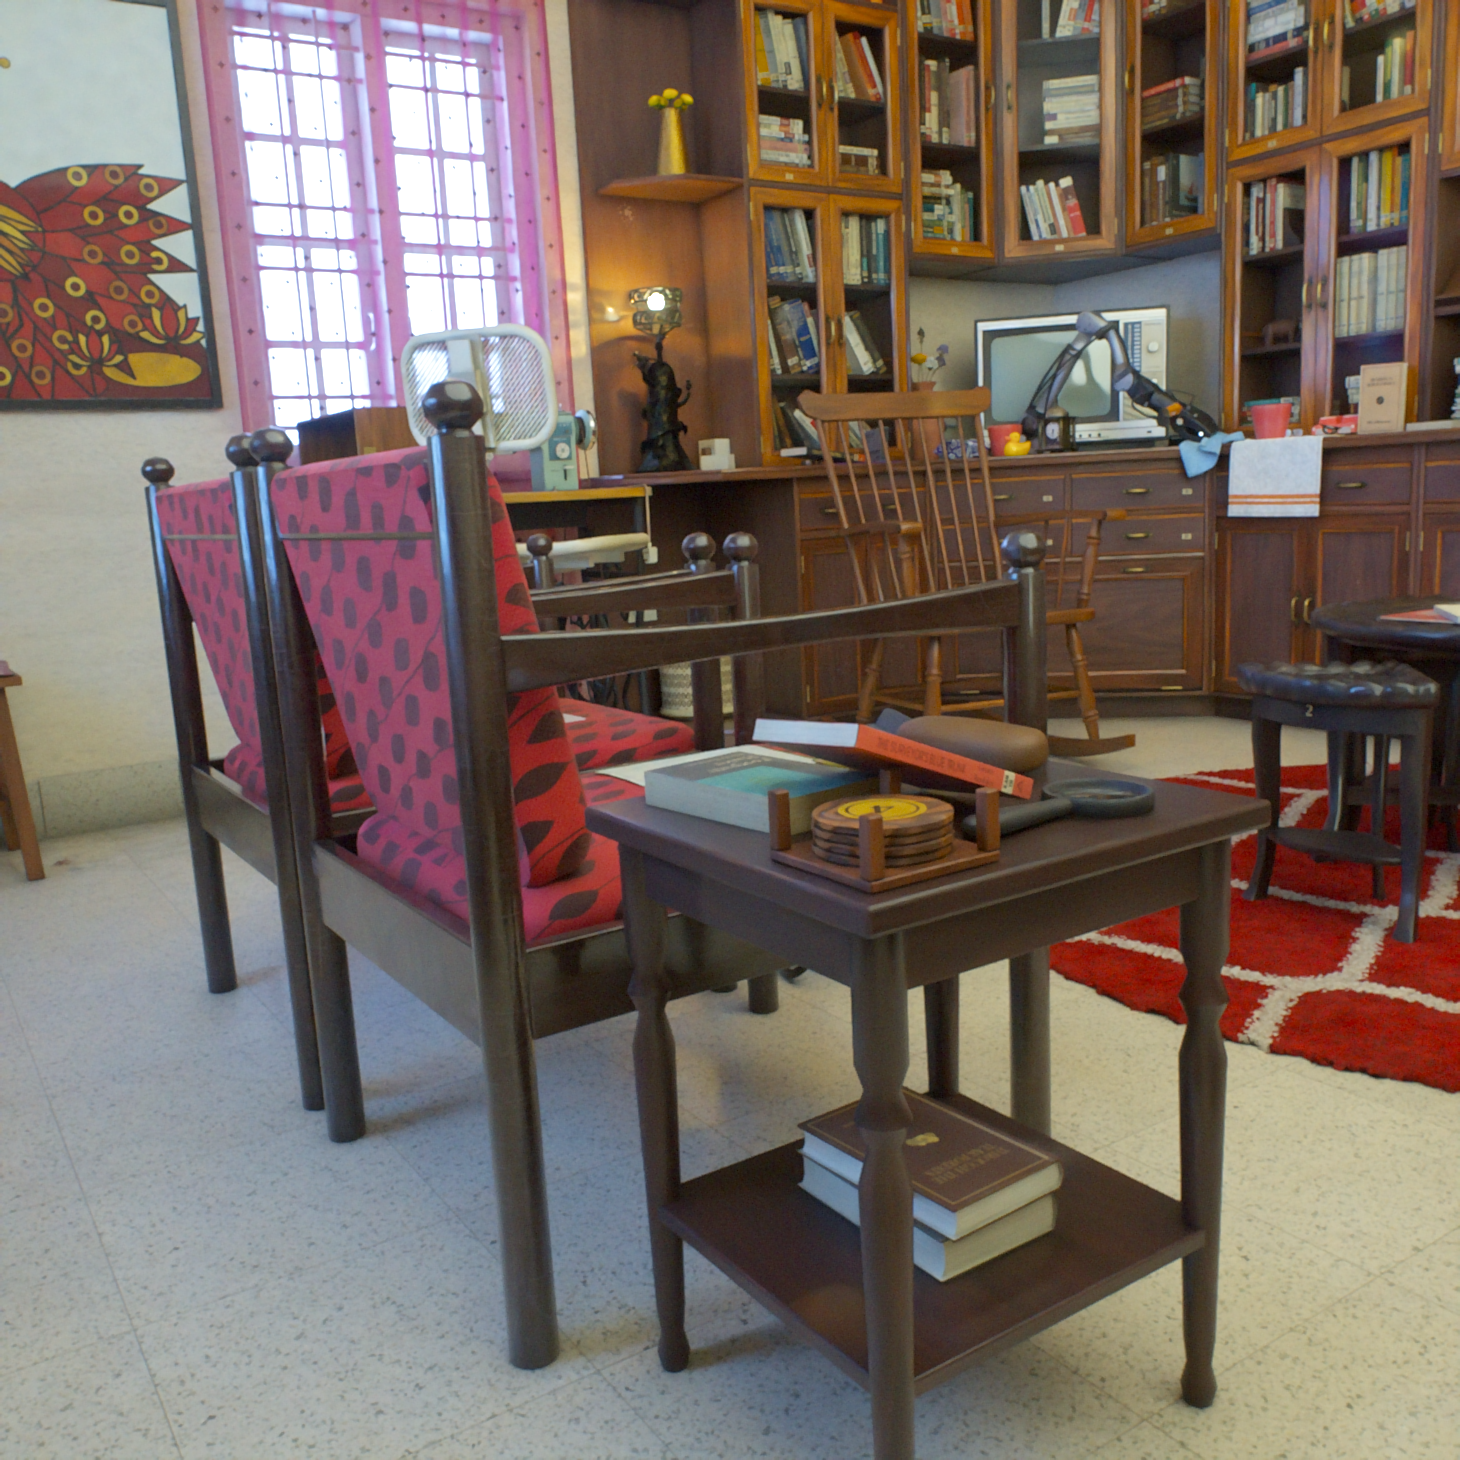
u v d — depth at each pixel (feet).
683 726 6.880
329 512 4.414
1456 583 11.431
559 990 3.911
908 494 13.703
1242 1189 4.779
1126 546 13.564
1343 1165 4.906
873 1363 3.001
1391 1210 4.596
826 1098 5.665
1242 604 13.219
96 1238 4.860
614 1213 4.842
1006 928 3.029
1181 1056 3.521
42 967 7.899
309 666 5.172
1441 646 7.416
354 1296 4.415
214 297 11.408
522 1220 3.903
